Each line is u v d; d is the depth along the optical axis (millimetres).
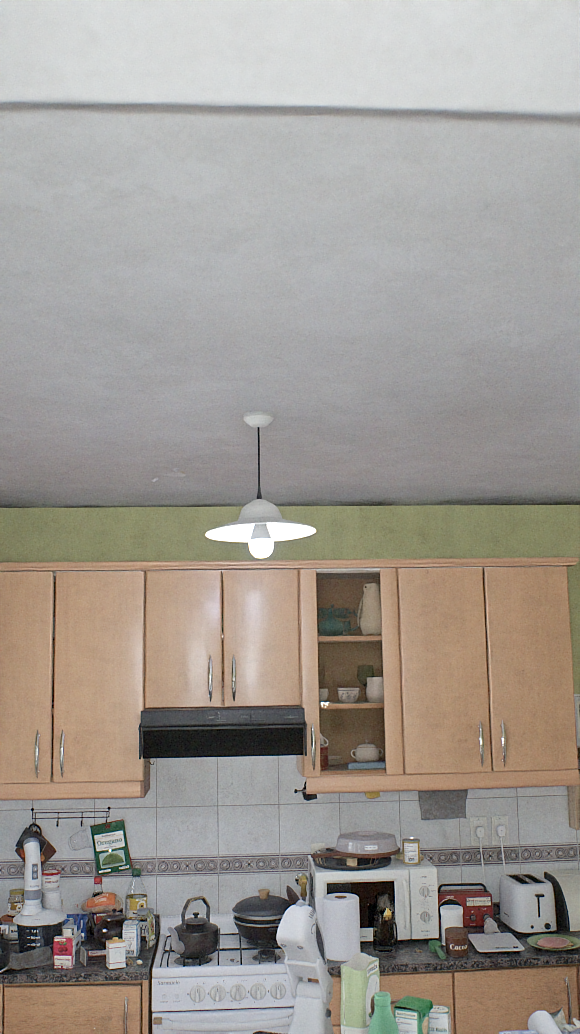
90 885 3817
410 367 2245
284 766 3944
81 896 3808
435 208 1463
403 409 2611
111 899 3630
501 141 1275
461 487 3764
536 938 3489
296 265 1665
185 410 2583
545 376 2330
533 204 1453
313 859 3704
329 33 733
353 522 4135
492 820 3959
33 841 3530
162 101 819
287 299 1819
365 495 3903
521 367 2257
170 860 3853
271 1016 3253
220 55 758
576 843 3973
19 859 3815
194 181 1370
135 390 2390
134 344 2053
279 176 1360
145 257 1621
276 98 818
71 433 2807
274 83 796
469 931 3659
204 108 1189
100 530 4056
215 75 784
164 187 1385
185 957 3373
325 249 1603
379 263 1662
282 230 1530
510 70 782
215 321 1927
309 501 4020
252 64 770
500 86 804
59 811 3854
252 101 822
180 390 2398
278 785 3931
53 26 717
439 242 1582
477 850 3941
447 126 1238
